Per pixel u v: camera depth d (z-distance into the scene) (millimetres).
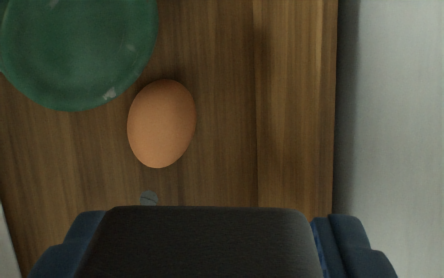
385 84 477
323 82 477
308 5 458
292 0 470
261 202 585
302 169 521
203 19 494
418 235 497
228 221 89
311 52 470
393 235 519
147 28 423
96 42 409
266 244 83
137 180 517
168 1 474
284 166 540
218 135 541
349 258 142
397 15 449
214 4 494
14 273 469
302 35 473
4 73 399
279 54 501
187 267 77
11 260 464
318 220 164
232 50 517
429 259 495
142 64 431
